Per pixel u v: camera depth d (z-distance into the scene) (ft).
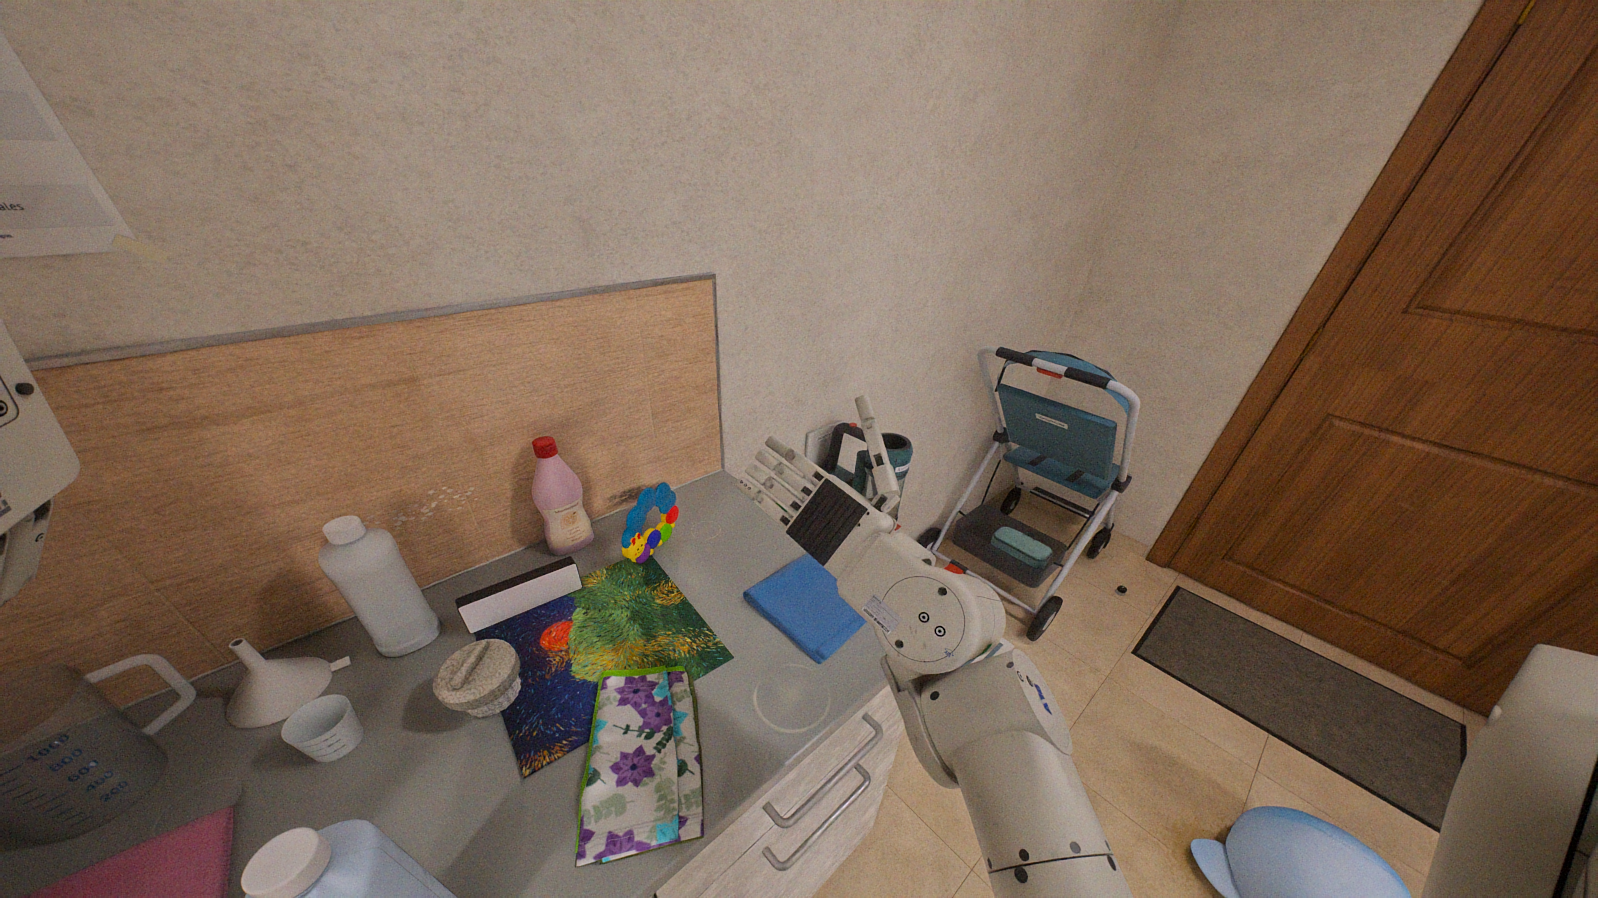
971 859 4.043
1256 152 4.979
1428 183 4.320
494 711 1.976
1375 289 4.749
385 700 2.037
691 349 2.947
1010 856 1.003
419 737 1.919
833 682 2.188
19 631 1.695
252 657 1.907
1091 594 6.559
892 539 1.430
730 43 2.374
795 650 2.319
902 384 4.713
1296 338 5.222
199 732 1.902
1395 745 4.971
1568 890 0.372
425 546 2.453
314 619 2.275
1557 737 0.403
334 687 2.075
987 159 4.032
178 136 1.487
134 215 1.499
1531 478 4.502
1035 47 3.803
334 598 2.290
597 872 1.590
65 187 1.401
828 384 3.996
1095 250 6.238
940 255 4.197
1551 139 3.851
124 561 1.786
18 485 0.554
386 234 1.884
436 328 2.081
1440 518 4.988
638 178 2.376
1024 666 1.264
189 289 1.632
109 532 1.729
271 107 1.575
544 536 2.865
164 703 1.990
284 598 2.160
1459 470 4.786
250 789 1.747
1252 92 4.855
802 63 2.651
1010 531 6.286
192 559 1.904
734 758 1.901
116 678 1.915
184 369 1.673
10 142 1.319
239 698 1.927
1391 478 5.132
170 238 1.562
